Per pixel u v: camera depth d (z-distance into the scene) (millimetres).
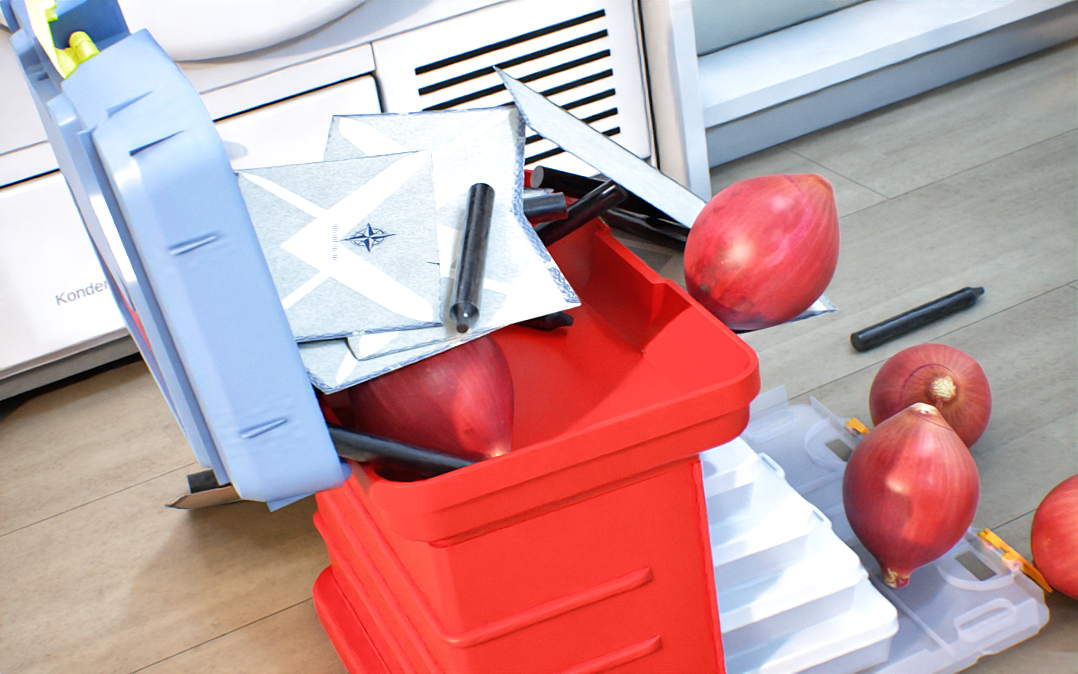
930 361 1137
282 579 1159
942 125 1609
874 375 1274
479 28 1427
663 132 1531
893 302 1356
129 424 1349
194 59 1301
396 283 864
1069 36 1733
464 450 848
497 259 875
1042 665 999
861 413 1235
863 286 1383
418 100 1424
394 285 863
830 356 1303
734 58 1618
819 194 930
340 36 1374
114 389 1397
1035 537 1022
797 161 1585
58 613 1159
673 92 1494
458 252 868
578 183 1016
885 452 1013
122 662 1108
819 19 1671
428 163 944
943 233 1438
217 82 1342
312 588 1147
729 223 918
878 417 1151
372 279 869
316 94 1380
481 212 885
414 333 834
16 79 1275
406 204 917
